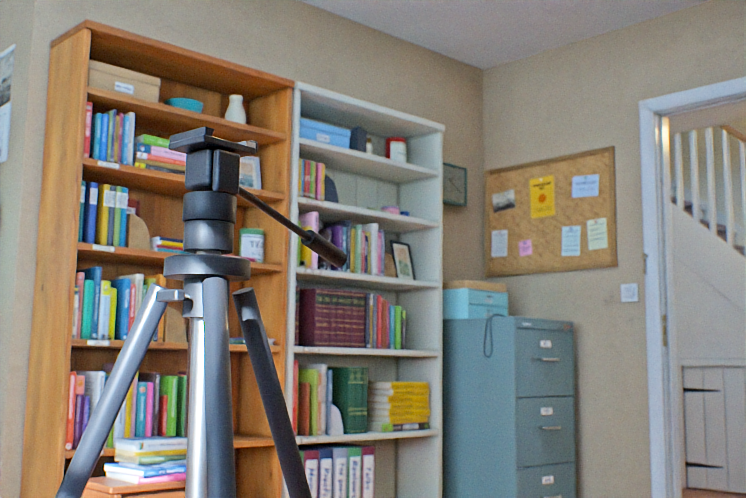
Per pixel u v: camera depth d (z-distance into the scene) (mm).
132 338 901
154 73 3403
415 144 4266
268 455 3374
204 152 902
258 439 3313
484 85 4905
